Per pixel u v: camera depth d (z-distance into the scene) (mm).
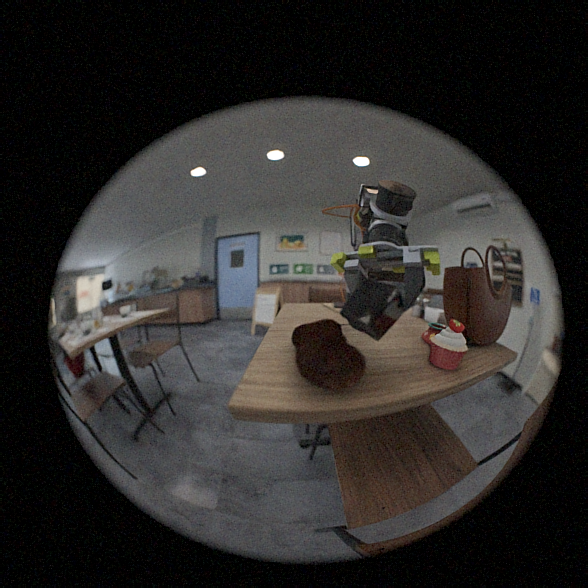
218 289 3218
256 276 3183
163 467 322
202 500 235
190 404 890
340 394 151
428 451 244
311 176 1476
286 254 3009
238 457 568
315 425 846
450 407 792
